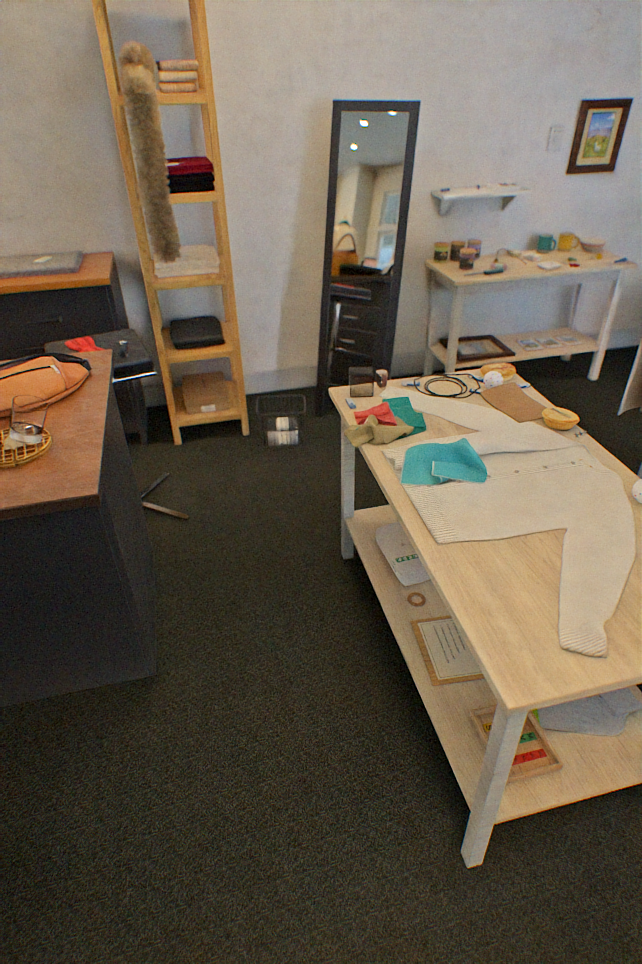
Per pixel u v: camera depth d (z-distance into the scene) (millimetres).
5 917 1461
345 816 1641
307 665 2049
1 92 2615
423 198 3303
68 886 1514
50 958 1393
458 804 1663
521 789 1476
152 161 2373
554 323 3960
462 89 3045
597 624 1198
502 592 1290
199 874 1531
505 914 1449
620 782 1486
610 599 1263
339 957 1386
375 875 1522
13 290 2628
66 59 2605
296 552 2515
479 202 3390
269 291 3386
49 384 1693
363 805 1665
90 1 2518
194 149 2910
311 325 3560
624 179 3520
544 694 1085
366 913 1456
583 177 3453
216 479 2958
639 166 3497
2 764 1779
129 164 2451
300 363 3681
